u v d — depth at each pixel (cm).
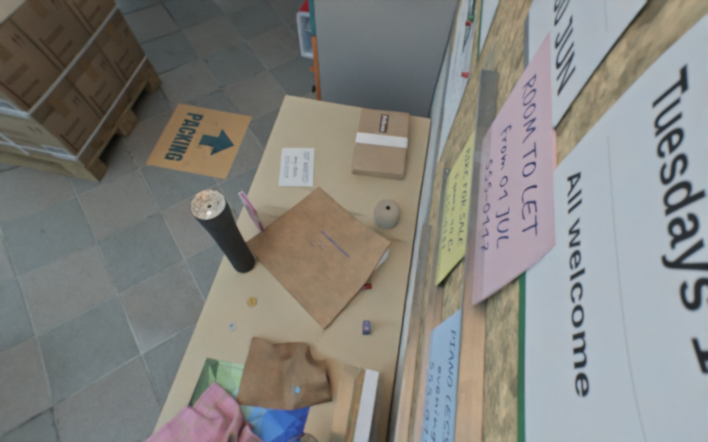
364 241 110.4
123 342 185.7
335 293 105.4
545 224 19.4
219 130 244.9
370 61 145.3
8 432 171.6
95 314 191.6
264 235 111.9
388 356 99.6
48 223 213.7
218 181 227.6
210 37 283.9
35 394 176.7
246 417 92.8
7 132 200.9
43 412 173.7
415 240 112.9
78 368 180.7
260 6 300.8
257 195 121.0
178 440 90.3
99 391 176.3
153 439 90.8
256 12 297.5
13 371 181.0
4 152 231.1
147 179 227.5
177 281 199.6
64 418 172.3
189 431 90.9
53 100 190.6
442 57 137.9
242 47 279.9
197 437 90.5
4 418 173.6
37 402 175.3
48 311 192.3
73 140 204.3
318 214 117.7
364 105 164.9
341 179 124.3
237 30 288.1
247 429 89.1
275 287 107.5
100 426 170.5
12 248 207.0
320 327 102.6
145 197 221.9
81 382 178.1
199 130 244.6
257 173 124.8
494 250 25.3
